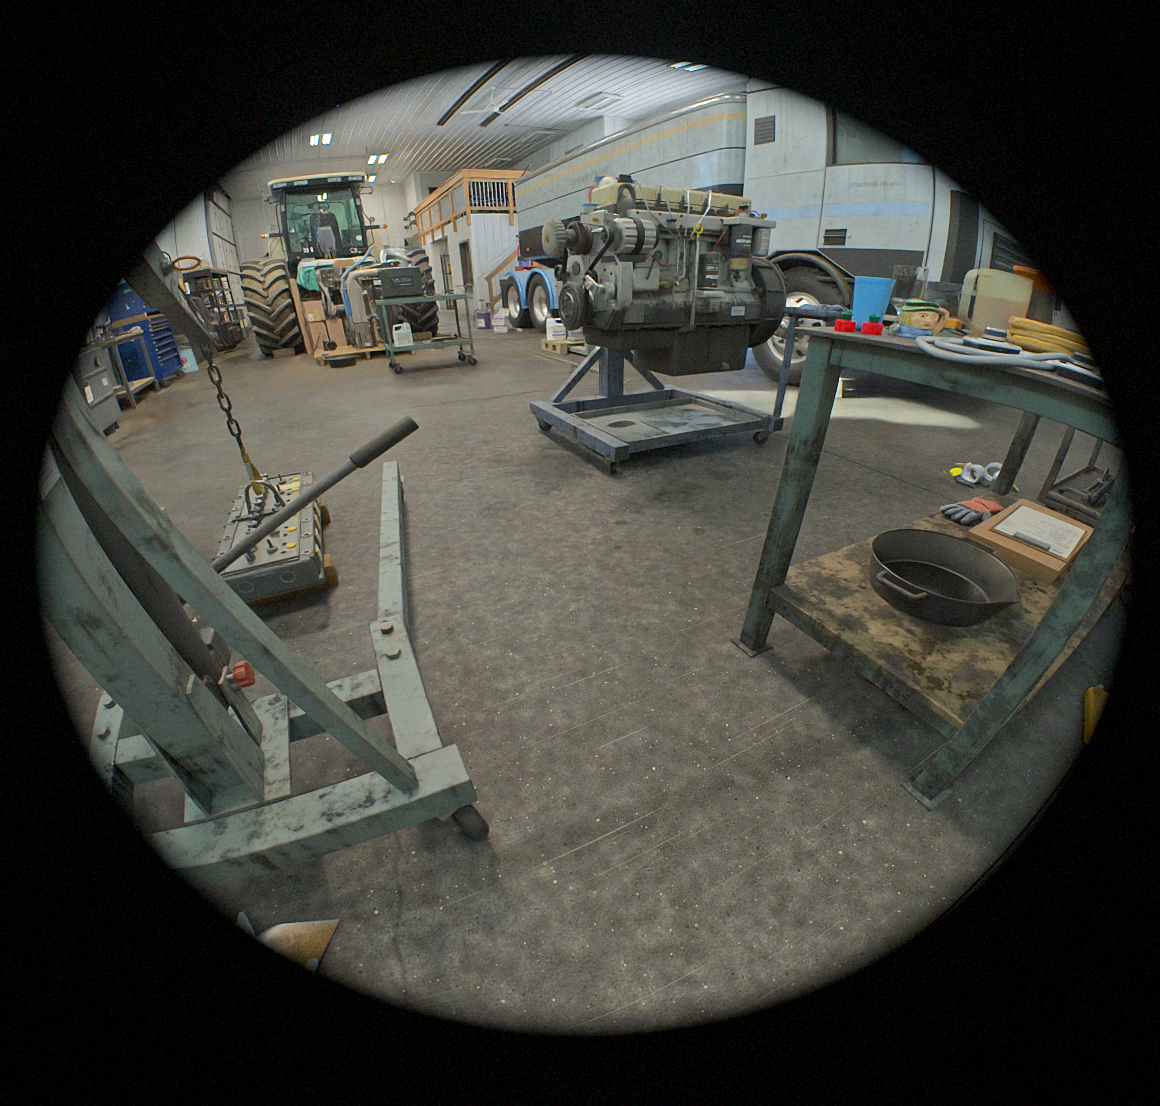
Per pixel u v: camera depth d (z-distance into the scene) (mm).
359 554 1696
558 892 729
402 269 4398
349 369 5485
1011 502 1499
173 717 552
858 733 990
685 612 1379
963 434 2943
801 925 658
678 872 754
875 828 796
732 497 2071
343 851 779
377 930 660
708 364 2341
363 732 619
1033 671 609
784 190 3367
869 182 2757
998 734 949
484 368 5115
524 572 1577
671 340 2192
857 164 2758
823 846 776
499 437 2890
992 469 2383
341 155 12171
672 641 1271
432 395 3984
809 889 711
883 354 700
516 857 782
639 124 4481
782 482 969
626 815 852
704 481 2234
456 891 727
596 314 2043
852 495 2079
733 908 694
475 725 1040
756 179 3544
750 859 767
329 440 2941
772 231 3622
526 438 2863
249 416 3655
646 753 972
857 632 954
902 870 717
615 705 1085
